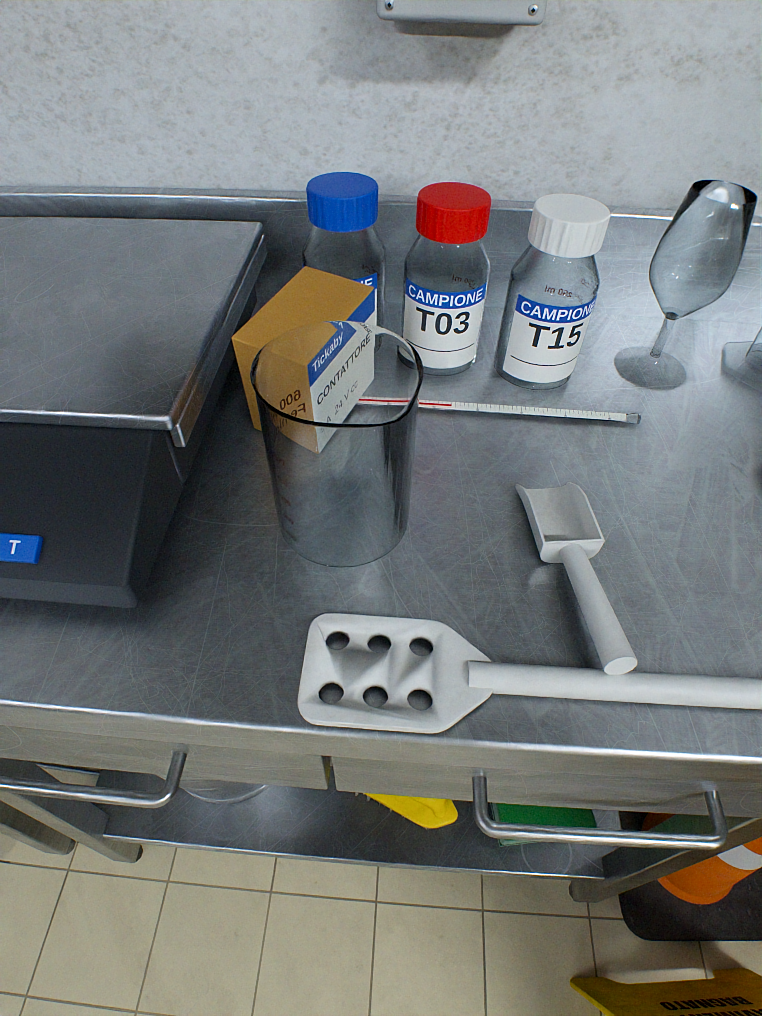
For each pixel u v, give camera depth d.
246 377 0.410
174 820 0.854
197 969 0.888
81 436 0.344
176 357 0.377
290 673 0.326
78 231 0.501
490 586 0.366
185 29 0.458
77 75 0.487
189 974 0.884
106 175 0.550
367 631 0.332
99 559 0.326
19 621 0.345
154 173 0.547
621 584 0.368
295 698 0.317
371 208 0.432
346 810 0.867
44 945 0.902
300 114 0.501
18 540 0.325
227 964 0.894
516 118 0.491
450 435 0.458
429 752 0.314
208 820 0.855
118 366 0.370
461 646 0.326
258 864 0.988
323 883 0.971
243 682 0.322
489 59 0.460
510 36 0.447
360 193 0.420
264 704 0.314
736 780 0.319
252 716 0.310
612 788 0.392
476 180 0.532
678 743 0.302
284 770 0.412
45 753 0.431
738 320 0.574
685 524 0.401
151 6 0.447
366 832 0.848
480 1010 0.859
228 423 0.465
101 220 0.516
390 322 0.565
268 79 0.482
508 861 0.824
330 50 0.463
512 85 0.473
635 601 0.360
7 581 0.327
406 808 0.837
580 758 0.306
